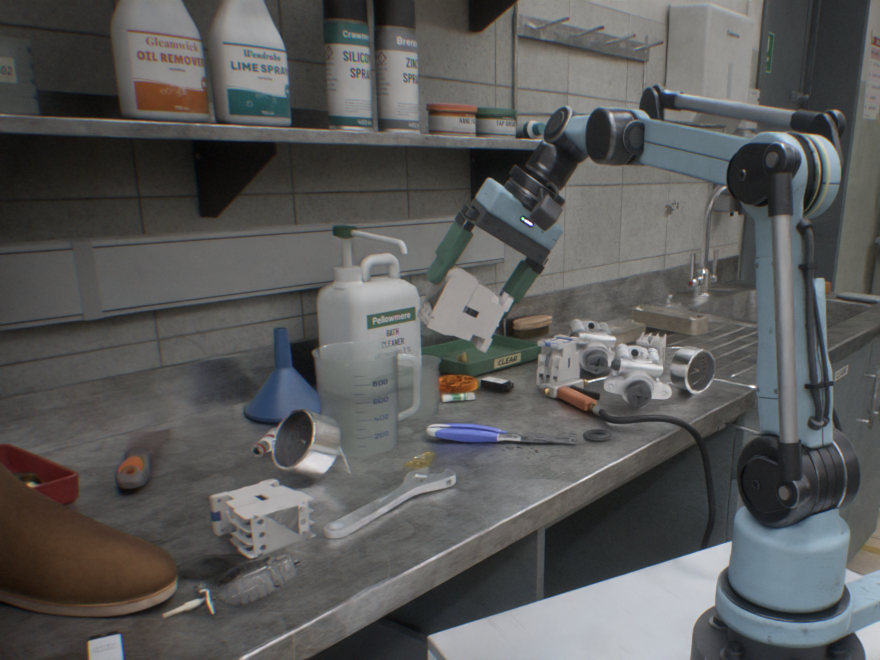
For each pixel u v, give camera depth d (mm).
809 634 709
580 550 1910
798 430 691
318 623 765
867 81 3649
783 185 614
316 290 1436
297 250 1348
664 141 829
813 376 676
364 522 945
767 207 672
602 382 1558
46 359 1100
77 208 1094
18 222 1041
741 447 1627
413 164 1562
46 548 742
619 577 969
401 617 1312
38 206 1056
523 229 958
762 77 2732
